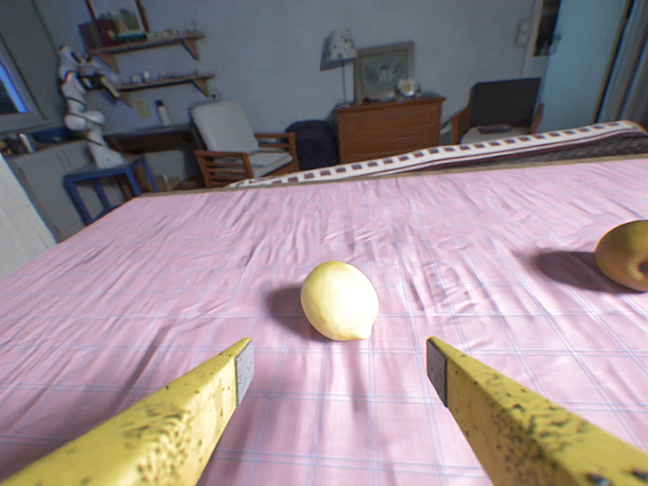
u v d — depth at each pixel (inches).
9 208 40.51
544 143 33.39
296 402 8.58
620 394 7.71
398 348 9.75
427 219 17.04
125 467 2.48
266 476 7.09
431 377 5.34
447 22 102.43
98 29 109.63
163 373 10.02
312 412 8.28
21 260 41.79
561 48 123.45
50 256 18.83
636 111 105.36
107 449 2.69
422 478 6.69
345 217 18.54
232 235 18.29
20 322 13.37
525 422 2.94
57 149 102.02
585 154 33.05
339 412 8.19
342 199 21.07
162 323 12.17
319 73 114.38
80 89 93.35
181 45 115.08
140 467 2.55
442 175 22.75
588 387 7.96
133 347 11.21
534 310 10.42
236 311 12.26
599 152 33.14
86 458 2.58
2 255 39.53
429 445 7.24
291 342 10.50
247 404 8.71
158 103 122.45
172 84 122.38
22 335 12.58
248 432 8.02
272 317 11.70
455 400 4.37
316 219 18.80
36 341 12.15
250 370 5.58
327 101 118.86
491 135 96.05
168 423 3.08
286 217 19.60
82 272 16.58
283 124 125.10
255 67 115.88
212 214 21.59
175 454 3.06
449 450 7.10
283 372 9.49
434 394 8.30
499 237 14.59
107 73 123.17
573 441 2.65
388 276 13.02
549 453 2.53
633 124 34.39
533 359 8.84
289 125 114.49
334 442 7.55
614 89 106.69
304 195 22.64
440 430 7.49
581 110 118.59
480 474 6.63
